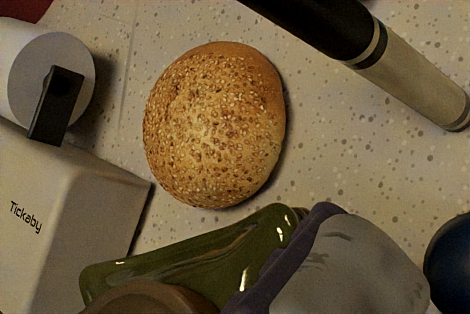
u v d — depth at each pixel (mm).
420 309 55
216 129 281
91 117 384
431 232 251
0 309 314
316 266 51
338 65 290
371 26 180
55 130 341
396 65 195
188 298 207
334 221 58
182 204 329
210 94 284
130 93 368
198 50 305
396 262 57
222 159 281
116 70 379
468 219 177
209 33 340
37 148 323
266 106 284
